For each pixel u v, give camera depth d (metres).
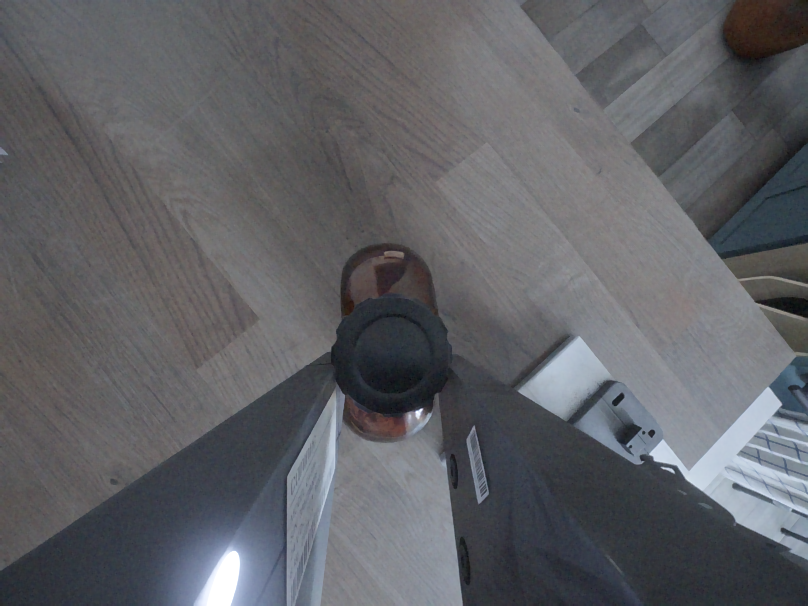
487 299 0.295
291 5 0.293
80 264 0.262
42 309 0.257
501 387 0.067
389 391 0.072
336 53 0.295
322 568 0.065
